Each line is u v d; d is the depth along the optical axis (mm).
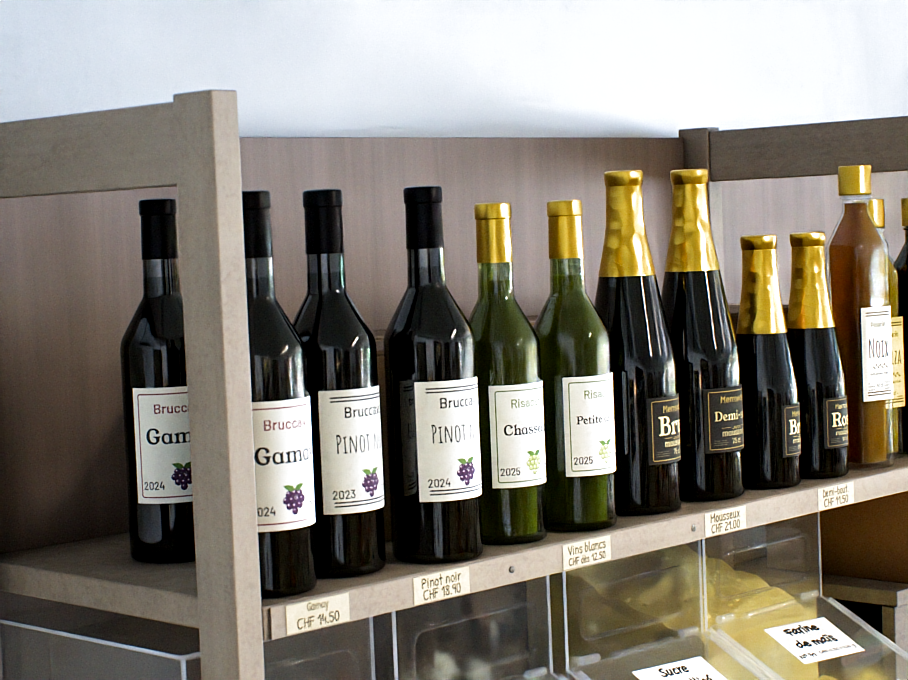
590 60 2314
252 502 1407
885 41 2759
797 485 1923
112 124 1466
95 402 1781
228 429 1391
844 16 2686
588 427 1687
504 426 1631
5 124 1570
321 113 2018
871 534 2314
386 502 1678
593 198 2263
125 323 1803
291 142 1941
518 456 1635
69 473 1762
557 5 2272
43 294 1740
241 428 1399
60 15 1793
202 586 1423
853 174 2004
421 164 2068
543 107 2257
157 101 1872
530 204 2188
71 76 1803
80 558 1669
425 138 2071
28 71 1770
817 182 2580
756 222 2487
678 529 1754
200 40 1907
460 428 1565
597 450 1692
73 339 1763
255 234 1454
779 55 2581
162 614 1505
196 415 1414
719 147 2344
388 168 2034
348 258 1996
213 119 1378
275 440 1442
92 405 1778
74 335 1764
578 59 2299
